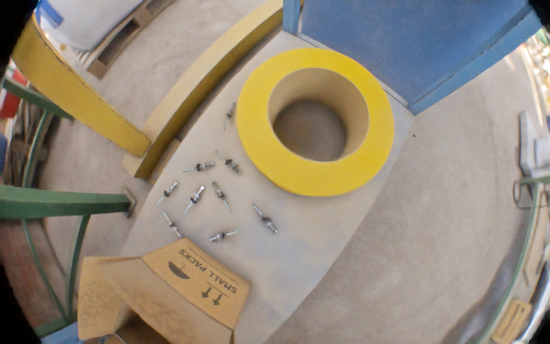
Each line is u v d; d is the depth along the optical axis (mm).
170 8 793
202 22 763
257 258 437
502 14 106
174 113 590
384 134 324
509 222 637
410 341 564
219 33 749
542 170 506
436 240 634
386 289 609
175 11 785
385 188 661
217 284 339
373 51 514
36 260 348
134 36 756
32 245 372
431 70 414
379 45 476
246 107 327
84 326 138
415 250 630
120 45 738
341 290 611
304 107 486
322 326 589
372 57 541
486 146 696
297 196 457
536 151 564
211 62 615
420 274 615
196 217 447
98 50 599
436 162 677
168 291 226
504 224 636
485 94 746
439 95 360
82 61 595
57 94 175
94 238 613
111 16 522
